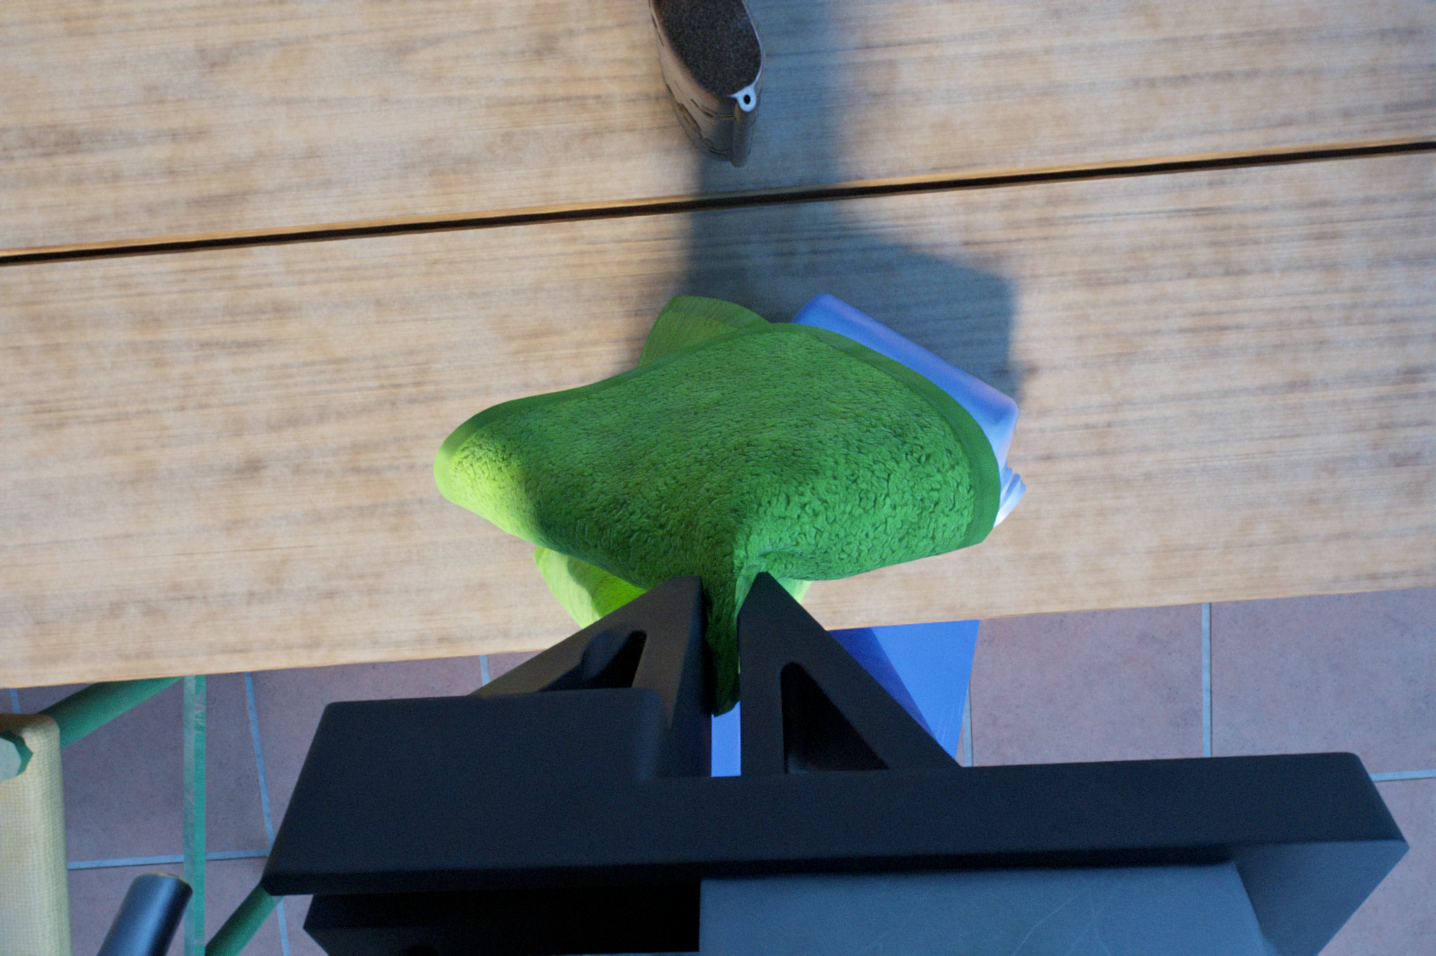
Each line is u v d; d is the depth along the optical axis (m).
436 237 0.347
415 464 0.358
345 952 0.083
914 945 0.066
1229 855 0.068
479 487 0.172
